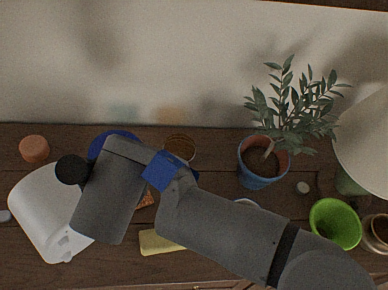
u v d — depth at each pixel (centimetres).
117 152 40.4
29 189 75.5
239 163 95.4
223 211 35.7
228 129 113.3
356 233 91.2
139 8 74.5
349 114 86.8
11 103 96.6
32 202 74.4
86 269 84.4
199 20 78.3
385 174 78.1
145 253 86.7
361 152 80.2
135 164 40.7
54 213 72.9
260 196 102.4
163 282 85.7
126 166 40.3
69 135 102.8
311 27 82.6
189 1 74.0
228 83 96.9
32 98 95.6
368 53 91.4
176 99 100.9
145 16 76.3
